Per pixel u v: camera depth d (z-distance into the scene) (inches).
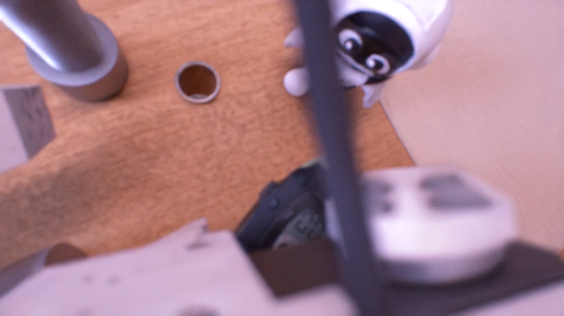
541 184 7.51
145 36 5.51
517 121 7.60
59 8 3.25
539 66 8.09
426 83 6.99
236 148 5.67
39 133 3.04
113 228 4.95
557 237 7.40
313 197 3.46
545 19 8.41
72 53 3.94
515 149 7.44
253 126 5.82
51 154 4.86
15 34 4.96
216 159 5.54
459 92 7.22
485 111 7.36
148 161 5.23
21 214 4.64
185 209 5.28
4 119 2.61
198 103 5.53
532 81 7.94
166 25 5.64
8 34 4.93
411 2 3.26
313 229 3.42
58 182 4.83
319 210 3.45
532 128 7.70
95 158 5.02
